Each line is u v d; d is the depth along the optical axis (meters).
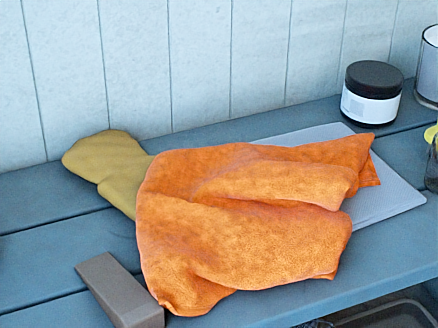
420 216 0.816
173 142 0.922
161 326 0.679
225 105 0.971
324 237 0.721
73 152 0.860
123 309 0.669
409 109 0.989
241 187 0.754
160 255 0.700
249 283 0.705
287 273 0.708
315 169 0.749
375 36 1.009
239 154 0.829
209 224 0.740
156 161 0.808
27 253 0.762
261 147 0.865
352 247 0.775
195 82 0.930
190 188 0.798
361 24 0.987
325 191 0.733
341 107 0.967
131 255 0.762
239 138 0.931
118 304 0.677
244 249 0.720
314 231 0.728
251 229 0.728
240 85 0.962
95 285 0.709
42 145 0.891
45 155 0.901
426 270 0.757
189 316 0.698
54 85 0.852
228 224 0.732
